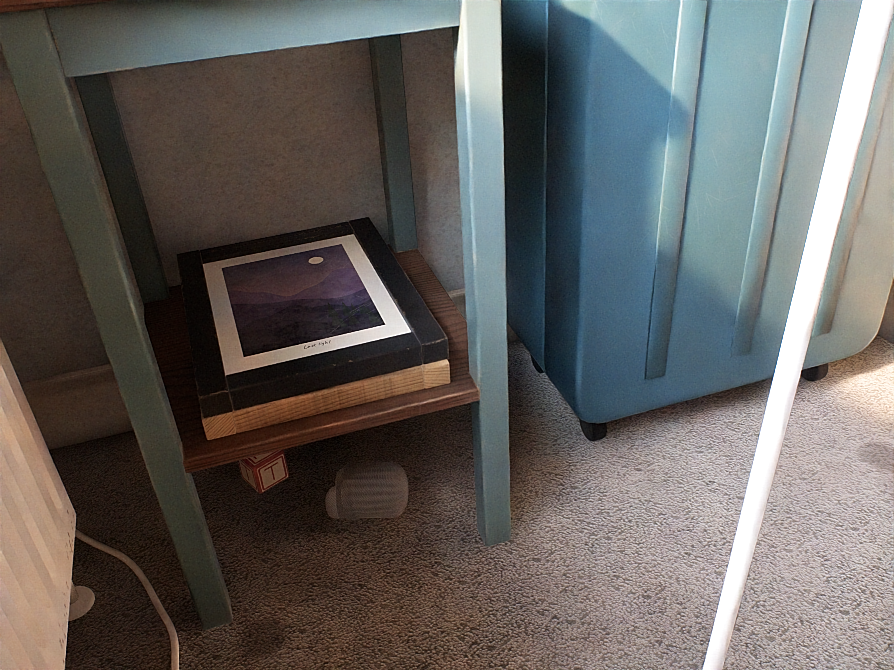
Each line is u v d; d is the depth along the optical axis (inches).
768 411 9.04
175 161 34.13
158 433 24.63
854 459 35.23
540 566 31.24
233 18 19.67
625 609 29.40
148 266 33.22
